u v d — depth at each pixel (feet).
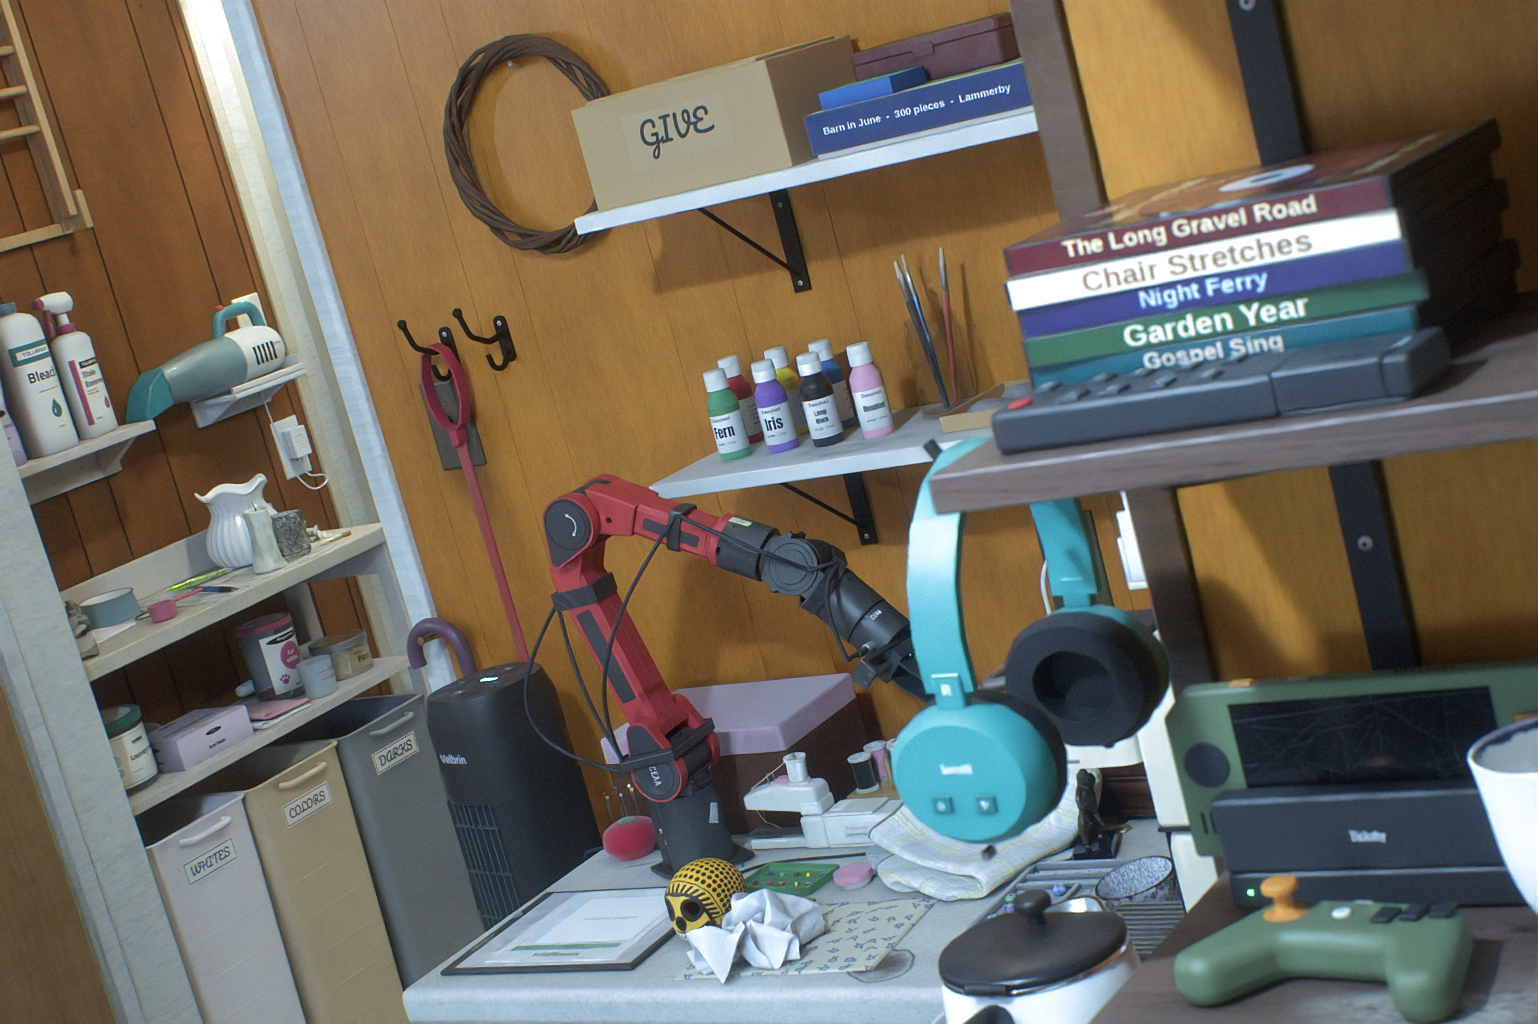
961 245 8.724
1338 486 4.160
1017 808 3.851
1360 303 3.489
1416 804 3.906
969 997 4.874
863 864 8.306
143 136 15.260
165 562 14.925
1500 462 4.036
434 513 10.437
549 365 9.863
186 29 15.622
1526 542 4.055
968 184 8.634
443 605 10.576
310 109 10.094
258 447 15.778
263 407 15.849
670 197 8.431
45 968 12.315
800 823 8.953
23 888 12.255
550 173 9.563
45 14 14.736
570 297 9.701
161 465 15.106
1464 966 3.634
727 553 8.310
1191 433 3.444
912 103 7.895
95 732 12.883
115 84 15.120
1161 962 4.031
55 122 14.712
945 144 7.819
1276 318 3.555
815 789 8.692
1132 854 7.874
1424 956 3.594
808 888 8.286
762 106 8.211
